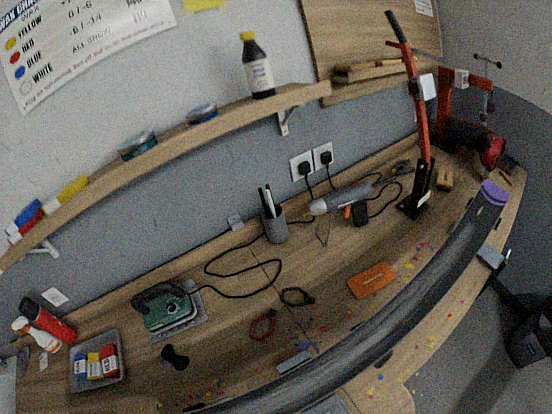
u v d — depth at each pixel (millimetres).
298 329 479
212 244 697
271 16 422
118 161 439
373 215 650
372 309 455
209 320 556
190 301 581
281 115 573
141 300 509
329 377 279
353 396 323
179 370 458
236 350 476
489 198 385
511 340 540
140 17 315
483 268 385
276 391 284
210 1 352
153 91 429
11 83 235
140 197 549
